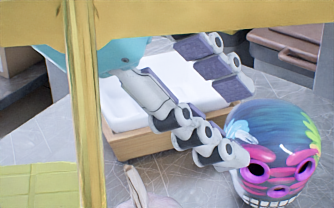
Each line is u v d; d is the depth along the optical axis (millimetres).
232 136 465
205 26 124
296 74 1318
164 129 386
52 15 117
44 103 2263
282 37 1317
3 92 1928
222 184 522
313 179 528
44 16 117
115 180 525
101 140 110
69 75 102
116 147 521
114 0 117
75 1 93
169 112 381
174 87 593
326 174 533
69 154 552
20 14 116
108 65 343
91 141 108
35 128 582
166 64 594
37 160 545
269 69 1353
